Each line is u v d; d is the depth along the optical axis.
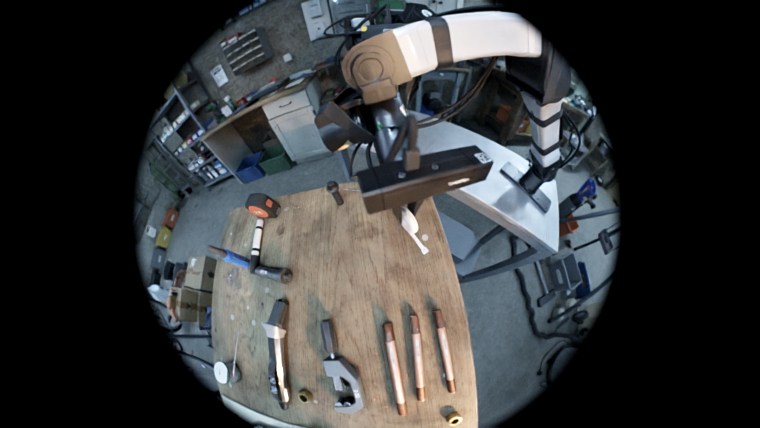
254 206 0.296
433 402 0.138
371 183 0.115
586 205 1.012
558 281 0.704
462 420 0.103
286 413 0.123
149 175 0.986
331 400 0.151
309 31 0.779
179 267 0.965
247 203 0.294
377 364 0.188
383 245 0.293
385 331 0.206
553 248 0.253
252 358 0.183
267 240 0.318
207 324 0.517
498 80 1.157
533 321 0.642
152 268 0.929
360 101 0.153
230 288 0.261
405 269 0.267
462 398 0.132
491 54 0.092
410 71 0.118
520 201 0.331
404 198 0.123
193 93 0.761
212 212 1.491
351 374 0.165
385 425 0.119
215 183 1.818
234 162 1.465
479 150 0.124
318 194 0.368
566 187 1.188
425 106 1.468
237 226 0.348
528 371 0.467
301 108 1.081
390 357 0.183
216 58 0.615
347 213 0.334
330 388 0.165
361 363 0.191
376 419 0.128
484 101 1.532
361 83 0.124
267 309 0.240
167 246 1.287
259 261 0.293
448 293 0.237
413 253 0.280
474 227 1.108
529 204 0.323
